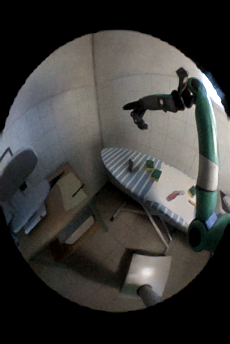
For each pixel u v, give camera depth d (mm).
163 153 686
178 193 400
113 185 1674
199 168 148
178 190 436
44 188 451
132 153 745
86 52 384
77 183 658
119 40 232
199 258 376
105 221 1194
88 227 908
